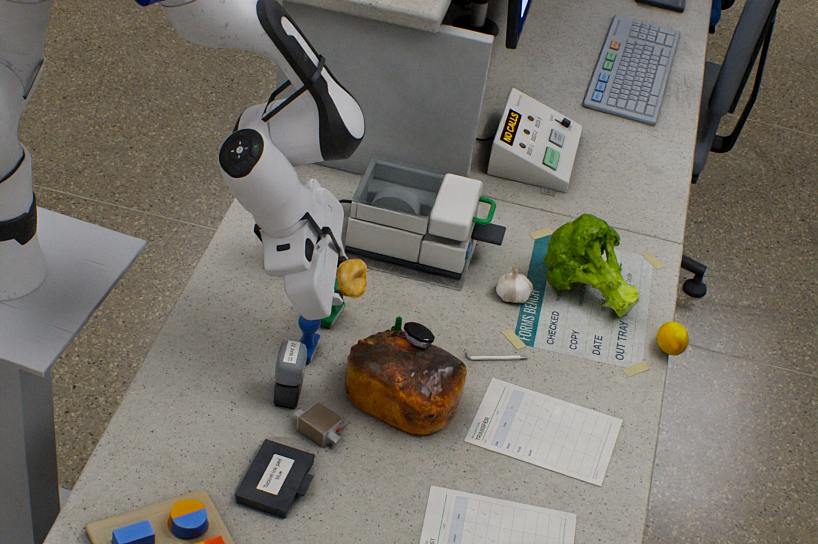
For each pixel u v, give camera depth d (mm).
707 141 3195
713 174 4035
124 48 4160
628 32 3062
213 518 1897
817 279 3721
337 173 2554
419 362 2063
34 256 2147
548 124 2678
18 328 2095
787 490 3117
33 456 2400
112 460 1973
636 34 3053
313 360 2178
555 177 2577
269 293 2284
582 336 2298
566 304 2354
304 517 1940
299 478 1971
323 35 2395
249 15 1835
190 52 4185
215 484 1964
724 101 3055
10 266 2113
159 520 1879
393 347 2083
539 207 2552
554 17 3095
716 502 3064
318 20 2379
